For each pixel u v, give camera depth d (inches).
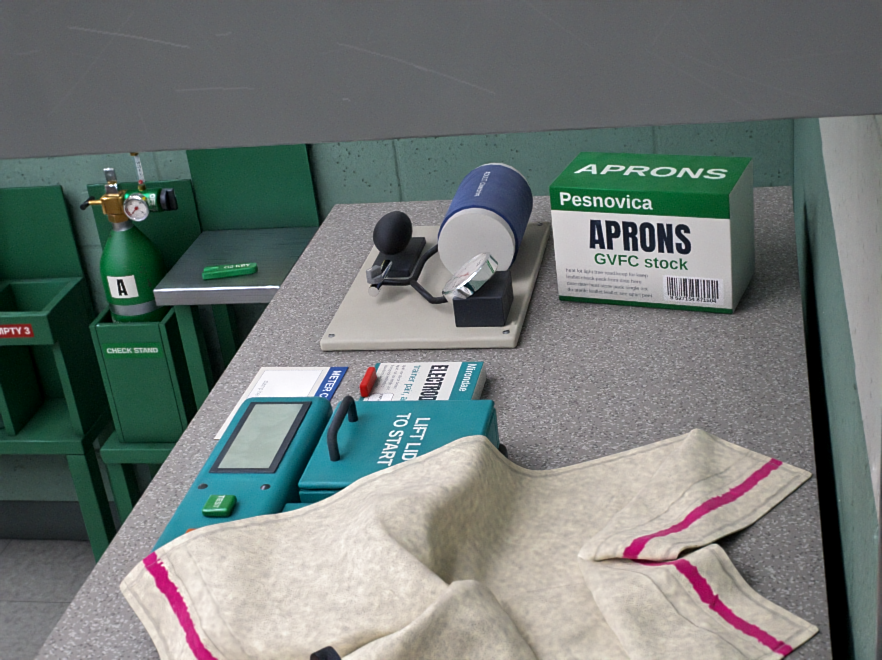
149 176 98.27
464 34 12.01
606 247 60.30
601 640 41.25
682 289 59.74
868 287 32.71
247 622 40.70
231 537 43.06
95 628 45.00
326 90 12.48
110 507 112.67
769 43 11.55
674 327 58.93
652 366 56.14
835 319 46.43
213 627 40.80
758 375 54.48
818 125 56.67
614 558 44.66
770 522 45.80
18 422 103.15
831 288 48.46
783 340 56.78
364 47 12.23
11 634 104.72
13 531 115.85
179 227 98.38
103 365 97.14
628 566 44.06
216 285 89.51
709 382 54.45
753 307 59.72
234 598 41.31
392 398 54.54
